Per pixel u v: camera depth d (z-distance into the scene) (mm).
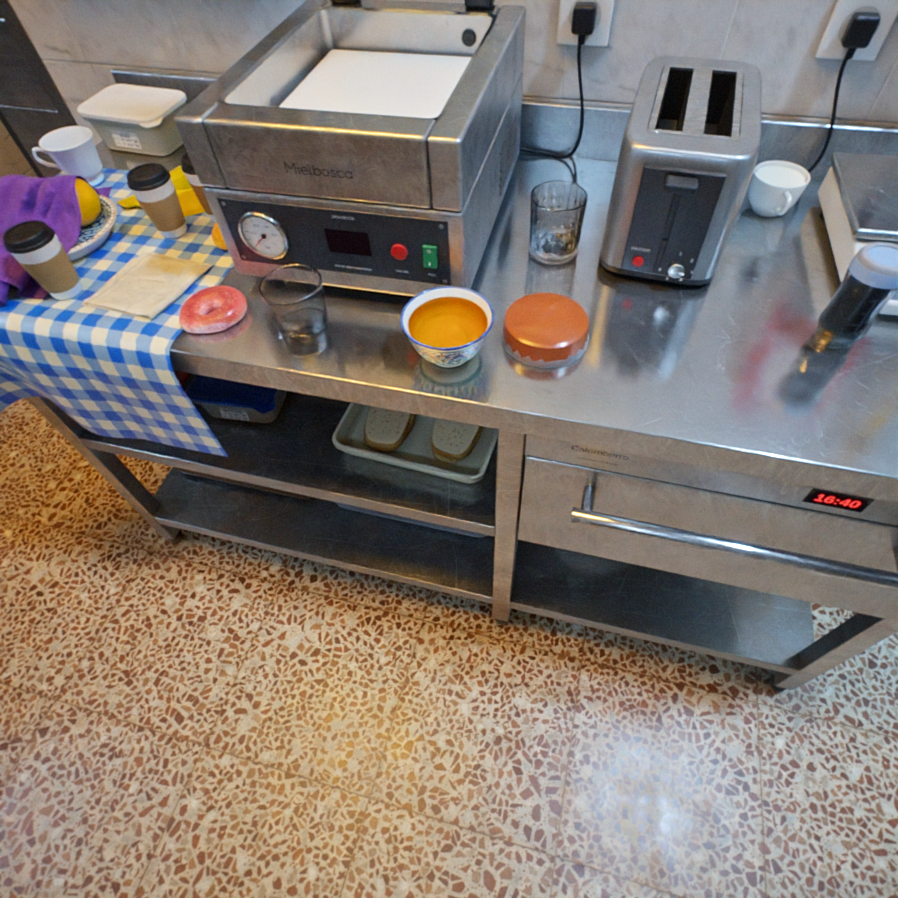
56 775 1271
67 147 1068
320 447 1158
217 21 1073
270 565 1553
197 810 1221
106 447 1198
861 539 765
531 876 1135
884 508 704
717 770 1230
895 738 1255
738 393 722
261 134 675
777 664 1202
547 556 1367
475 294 755
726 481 741
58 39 1182
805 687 1322
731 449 674
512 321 764
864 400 708
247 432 1189
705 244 780
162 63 1165
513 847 1163
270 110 686
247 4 1036
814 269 861
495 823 1188
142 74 1169
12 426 1883
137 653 1424
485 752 1267
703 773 1228
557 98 1028
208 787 1246
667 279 833
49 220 940
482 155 746
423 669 1378
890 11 821
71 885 1155
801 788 1206
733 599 1288
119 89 1157
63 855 1184
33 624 1479
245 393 1150
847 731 1266
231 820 1208
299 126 660
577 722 1296
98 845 1192
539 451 794
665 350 771
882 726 1270
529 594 1313
